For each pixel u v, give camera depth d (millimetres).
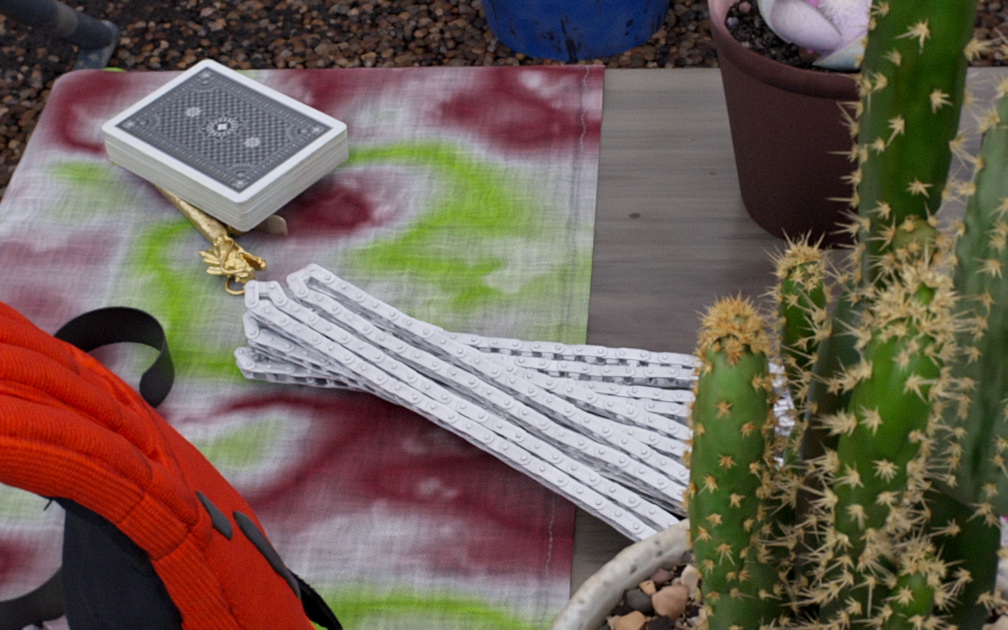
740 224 711
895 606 295
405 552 598
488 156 755
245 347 664
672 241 707
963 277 271
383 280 702
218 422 652
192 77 766
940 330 244
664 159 746
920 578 290
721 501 309
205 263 712
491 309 685
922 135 276
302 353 649
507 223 722
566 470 599
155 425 437
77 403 407
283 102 747
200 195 717
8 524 622
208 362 676
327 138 726
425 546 599
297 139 727
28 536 618
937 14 261
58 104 804
